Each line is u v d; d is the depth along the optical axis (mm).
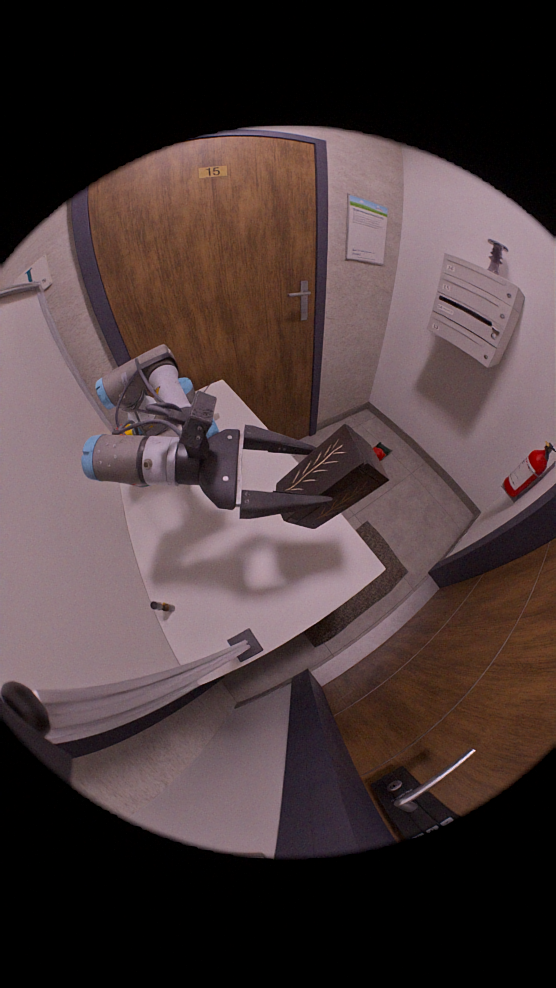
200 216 319
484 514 1168
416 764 147
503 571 616
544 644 171
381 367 1534
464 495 1397
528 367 574
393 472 1581
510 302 356
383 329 1265
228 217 368
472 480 1286
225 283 627
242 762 269
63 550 251
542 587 316
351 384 1581
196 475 257
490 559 720
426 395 1322
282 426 1518
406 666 610
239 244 498
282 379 1205
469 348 688
